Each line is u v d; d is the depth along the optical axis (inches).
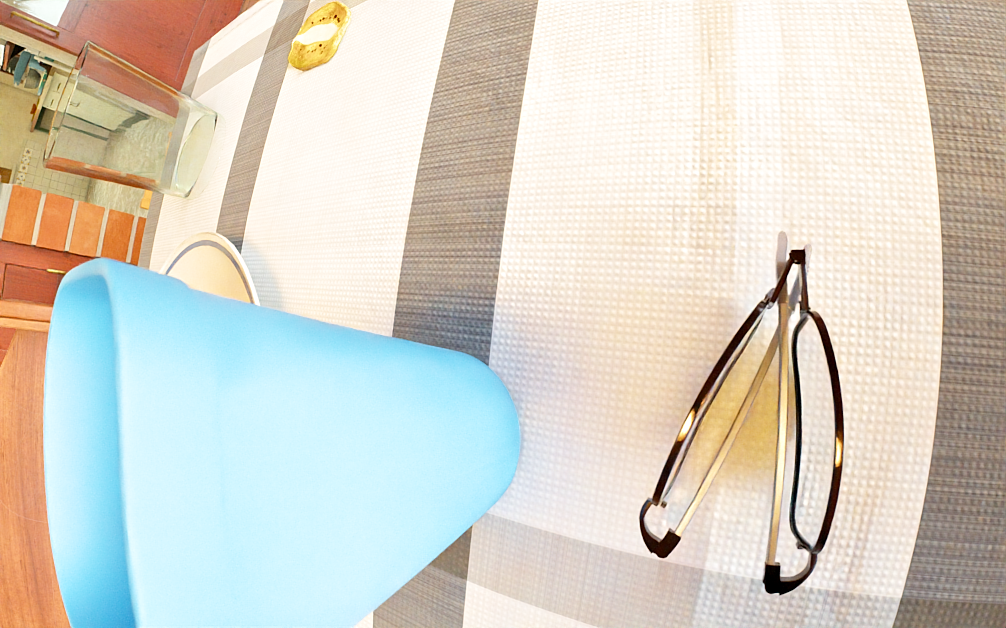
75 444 2.27
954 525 2.61
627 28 4.55
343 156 6.58
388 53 6.43
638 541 3.97
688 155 4.13
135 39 62.90
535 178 4.91
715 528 3.66
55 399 2.17
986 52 2.64
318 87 7.27
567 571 4.25
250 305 2.06
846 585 3.00
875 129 3.25
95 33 55.25
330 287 6.34
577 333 4.50
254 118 8.36
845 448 3.20
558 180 4.78
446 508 3.03
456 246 5.32
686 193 4.11
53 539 2.01
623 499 4.09
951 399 2.78
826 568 3.12
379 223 5.99
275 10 8.96
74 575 2.01
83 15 52.04
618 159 4.47
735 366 3.75
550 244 4.75
